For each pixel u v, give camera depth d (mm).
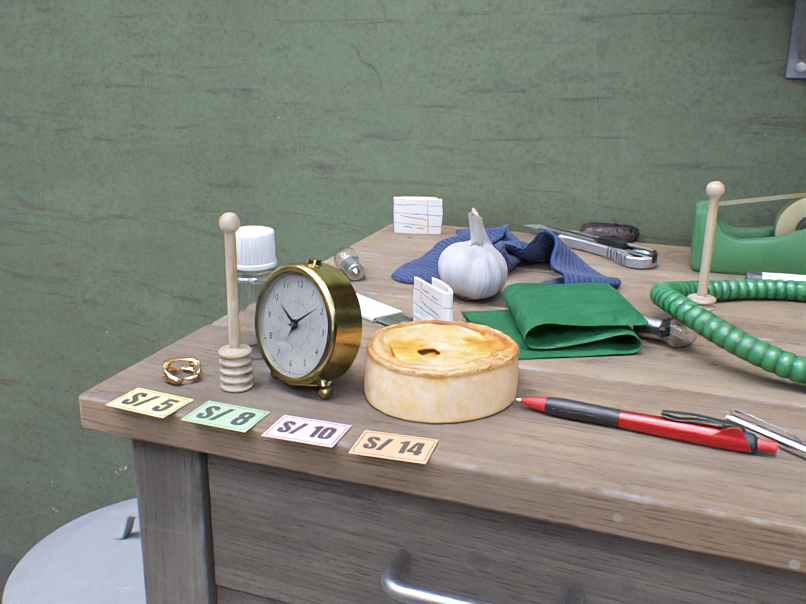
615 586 479
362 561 536
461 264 710
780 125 858
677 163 901
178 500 569
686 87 878
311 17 999
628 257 825
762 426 493
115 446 1287
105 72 1118
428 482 474
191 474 559
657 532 434
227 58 1051
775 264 795
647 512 433
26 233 1237
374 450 476
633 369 590
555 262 775
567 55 911
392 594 490
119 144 1141
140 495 579
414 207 951
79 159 1170
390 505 518
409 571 526
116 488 1310
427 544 516
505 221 983
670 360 606
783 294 728
